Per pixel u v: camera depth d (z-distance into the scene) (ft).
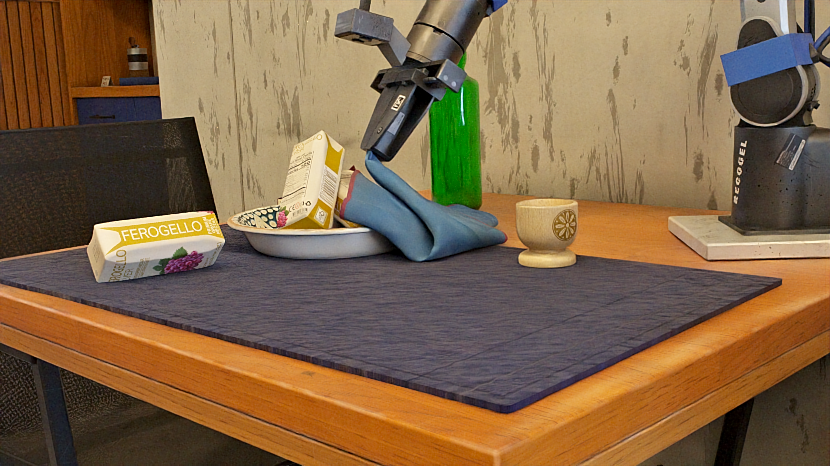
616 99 3.746
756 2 2.656
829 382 3.318
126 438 4.297
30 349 2.463
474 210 3.266
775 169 2.681
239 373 1.794
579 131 3.889
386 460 1.531
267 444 1.766
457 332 1.936
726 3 3.376
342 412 1.592
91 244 2.552
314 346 1.875
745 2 2.671
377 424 1.533
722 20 3.395
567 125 3.926
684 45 3.511
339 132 4.924
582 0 3.788
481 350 1.805
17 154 4.708
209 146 5.773
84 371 2.260
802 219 2.707
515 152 4.137
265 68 5.277
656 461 3.865
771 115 2.626
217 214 5.415
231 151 5.621
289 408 1.697
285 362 1.824
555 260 2.514
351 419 1.578
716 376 1.824
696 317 1.979
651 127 3.656
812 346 2.151
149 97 11.423
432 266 2.601
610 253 2.756
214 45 5.582
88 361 2.238
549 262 2.513
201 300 2.305
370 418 1.544
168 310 2.217
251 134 5.458
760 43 2.604
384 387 1.657
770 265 2.514
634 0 3.627
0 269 2.800
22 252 4.646
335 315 2.111
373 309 2.152
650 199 3.705
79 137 4.943
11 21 12.151
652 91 3.631
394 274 2.517
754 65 2.621
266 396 1.742
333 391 1.646
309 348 1.863
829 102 3.178
